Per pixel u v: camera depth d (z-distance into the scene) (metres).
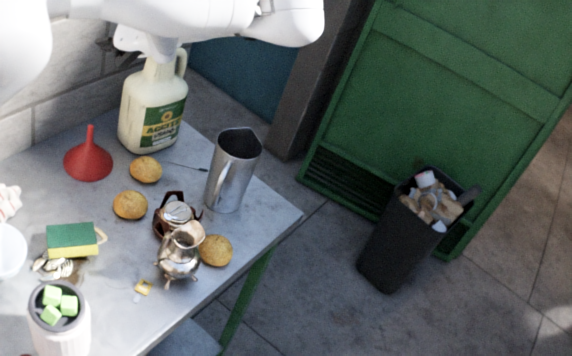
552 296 2.610
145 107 1.095
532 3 1.767
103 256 0.948
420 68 2.111
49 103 1.066
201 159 1.248
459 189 2.222
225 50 2.944
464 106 2.114
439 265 2.529
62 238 0.895
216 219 1.119
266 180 2.608
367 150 2.425
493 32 1.899
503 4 1.822
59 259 0.891
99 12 0.436
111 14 0.439
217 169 1.064
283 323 1.995
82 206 1.020
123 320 0.860
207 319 1.899
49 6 0.413
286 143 2.692
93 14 0.437
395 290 2.249
